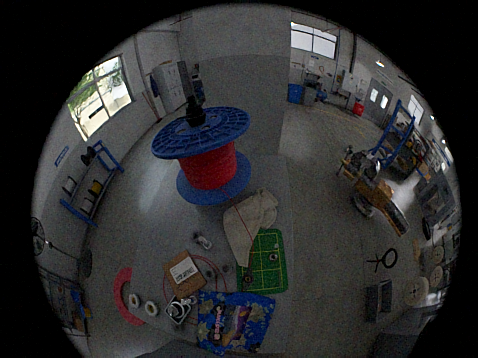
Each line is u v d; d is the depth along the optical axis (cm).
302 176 143.4
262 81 57.2
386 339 34.4
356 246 104.3
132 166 175.7
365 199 113.1
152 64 120.0
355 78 174.2
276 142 105.0
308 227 116.1
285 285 31.1
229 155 31.2
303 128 199.2
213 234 38.3
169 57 150.4
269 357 64.0
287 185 45.3
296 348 68.6
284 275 32.3
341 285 90.0
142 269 33.2
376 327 58.5
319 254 104.5
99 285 84.9
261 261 34.3
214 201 35.0
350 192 133.2
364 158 90.8
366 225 113.2
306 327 77.2
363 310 73.9
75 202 90.7
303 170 147.8
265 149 113.6
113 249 108.9
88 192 121.4
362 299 79.7
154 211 42.6
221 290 31.4
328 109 284.8
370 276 88.4
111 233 118.5
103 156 140.4
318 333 72.8
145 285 31.0
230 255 35.5
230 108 29.6
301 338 72.9
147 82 149.6
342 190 134.4
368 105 261.6
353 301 80.9
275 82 56.7
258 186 45.4
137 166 172.9
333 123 226.7
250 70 49.9
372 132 248.6
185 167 29.7
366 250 101.1
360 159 96.4
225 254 35.7
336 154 166.1
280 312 28.2
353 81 192.6
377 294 66.9
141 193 143.3
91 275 88.5
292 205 126.7
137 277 31.9
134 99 157.6
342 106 334.1
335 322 75.0
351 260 98.9
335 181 140.6
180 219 40.8
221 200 35.2
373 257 96.6
